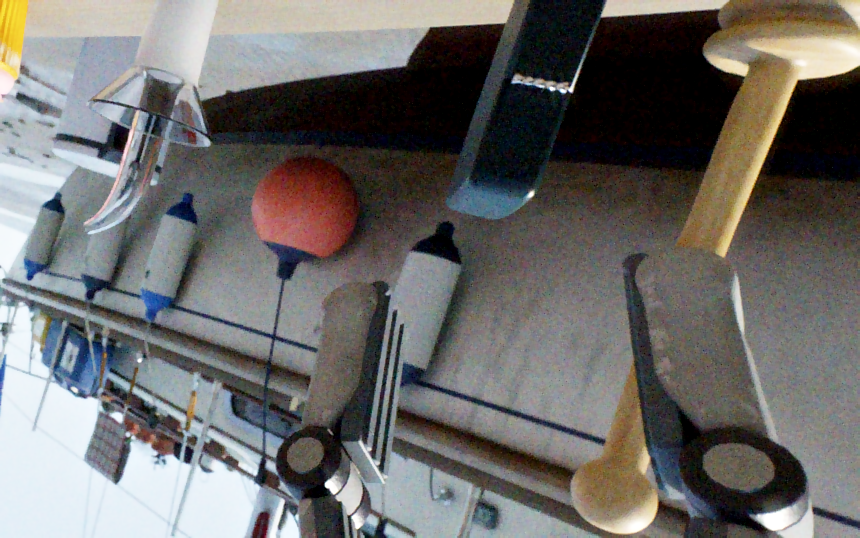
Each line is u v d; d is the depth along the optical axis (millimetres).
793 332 1942
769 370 1934
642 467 157
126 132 2471
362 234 2794
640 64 2872
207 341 3122
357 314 162
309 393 157
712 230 156
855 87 2349
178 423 4097
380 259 2691
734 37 155
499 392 2266
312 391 157
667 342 132
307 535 138
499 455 2204
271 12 280
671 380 128
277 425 3414
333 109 3508
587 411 2117
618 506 154
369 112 3298
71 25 376
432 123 3001
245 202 3319
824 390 1869
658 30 2942
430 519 2857
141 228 3857
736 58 160
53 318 4700
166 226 3289
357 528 147
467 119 2923
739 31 154
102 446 3707
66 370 4293
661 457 126
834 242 2005
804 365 1905
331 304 167
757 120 155
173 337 3252
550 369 2202
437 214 2649
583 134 2579
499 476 2218
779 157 2219
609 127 2557
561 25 171
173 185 3895
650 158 2388
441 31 3566
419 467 2897
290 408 2764
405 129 3049
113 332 3695
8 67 346
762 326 1978
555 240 2354
